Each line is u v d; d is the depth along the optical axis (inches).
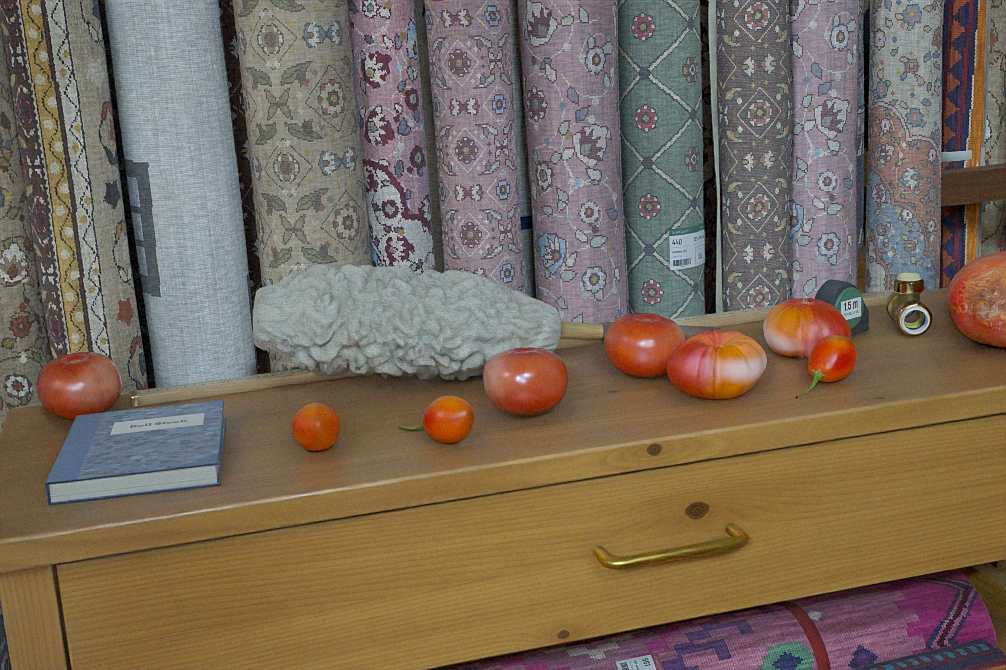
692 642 64.94
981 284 57.84
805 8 68.89
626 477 50.32
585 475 49.25
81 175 59.11
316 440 49.63
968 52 93.76
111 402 56.37
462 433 49.75
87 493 46.93
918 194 71.06
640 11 66.75
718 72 68.58
